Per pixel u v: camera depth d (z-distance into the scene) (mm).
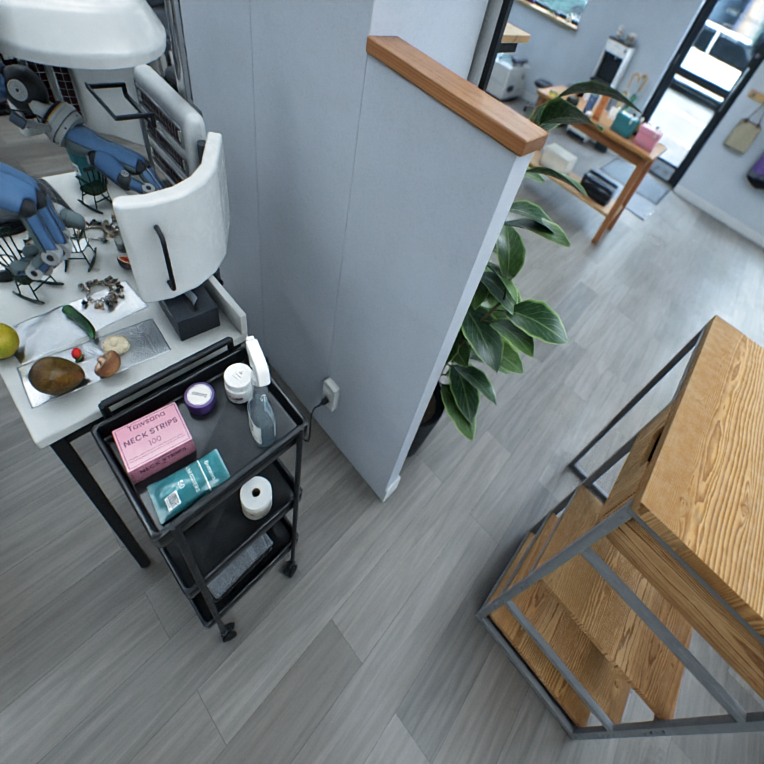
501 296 1204
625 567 1339
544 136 776
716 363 1250
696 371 1195
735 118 4833
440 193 909
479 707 1417
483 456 2063
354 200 1119
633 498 897
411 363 1234
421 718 1356
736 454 1018
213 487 810
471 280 975
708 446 1008
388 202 1032
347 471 1819
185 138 971
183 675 1265
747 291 4169
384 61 863
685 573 878
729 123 4886
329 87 1016
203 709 1231
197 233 865
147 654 1273
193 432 878
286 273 1558
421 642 1490
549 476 2096
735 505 912
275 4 1032
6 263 927
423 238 998
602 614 1224
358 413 1604
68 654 1226
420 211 970
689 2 4716
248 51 1183
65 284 1029
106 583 1353
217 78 1353
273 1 1033
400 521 1745
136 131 1188
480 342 1261
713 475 951
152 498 774
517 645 1506
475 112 768
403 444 1461
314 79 1041
